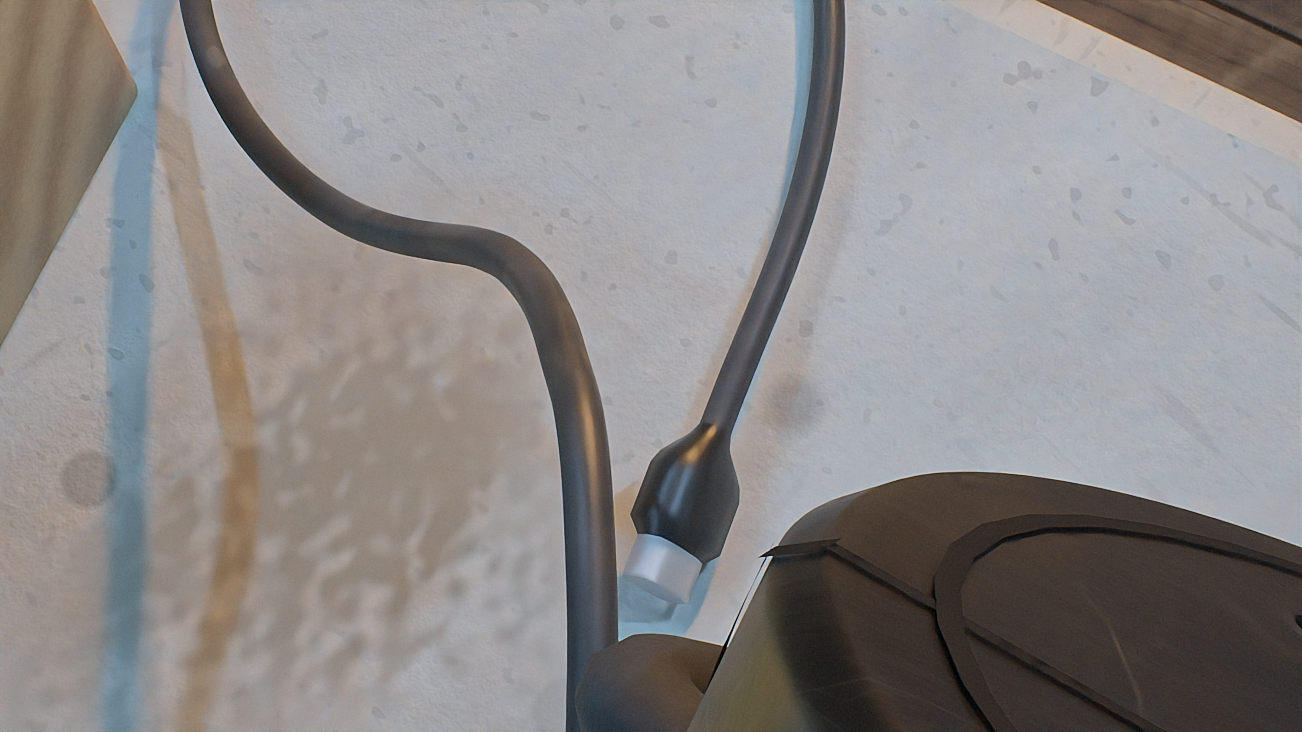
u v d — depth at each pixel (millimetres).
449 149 421
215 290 416
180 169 422
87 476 408
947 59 421
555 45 425
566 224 416
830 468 403
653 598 398
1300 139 416
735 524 401
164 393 411
